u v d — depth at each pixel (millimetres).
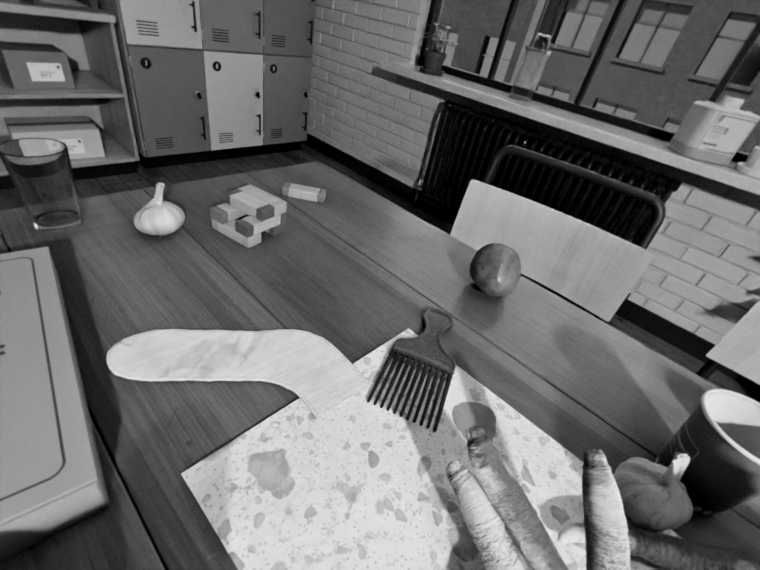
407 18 2237
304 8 2483
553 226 868
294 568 257
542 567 244
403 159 2590
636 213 1648
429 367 421
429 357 432
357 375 395
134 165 2266
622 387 457
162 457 302
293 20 2472
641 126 1714
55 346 320
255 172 773
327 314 469
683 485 316
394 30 2322
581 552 297
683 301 1754
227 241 558
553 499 327
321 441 333
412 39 2259
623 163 1651
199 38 2149
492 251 536
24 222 511
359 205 734
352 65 2630
